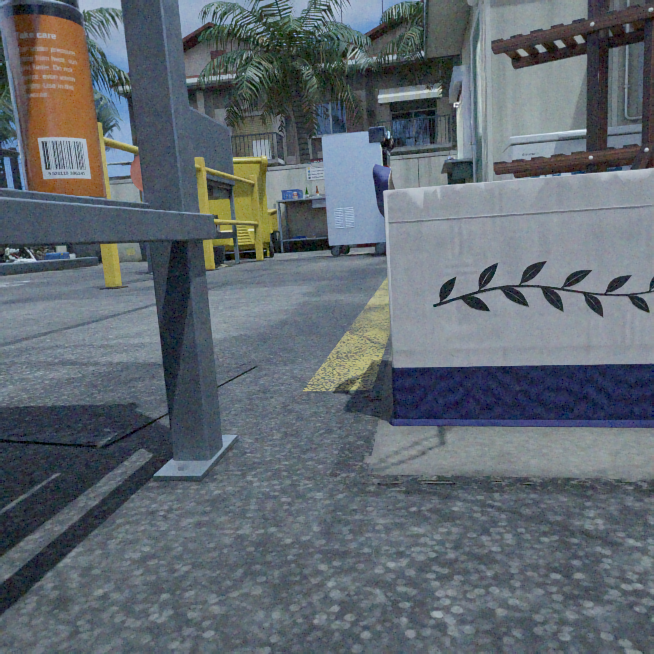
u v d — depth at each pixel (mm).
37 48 465
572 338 607
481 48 4869
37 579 399
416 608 340
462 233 612
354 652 308
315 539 424
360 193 6120
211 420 584
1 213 291
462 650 305
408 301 636
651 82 1675
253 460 585
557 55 1989
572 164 1803
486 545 402
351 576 376
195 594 368
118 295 2882
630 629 313
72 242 349
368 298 1995
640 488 465
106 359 1190
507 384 627
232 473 556
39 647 330
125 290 3210
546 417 625
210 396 584
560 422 619
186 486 534
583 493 469
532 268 604
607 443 564
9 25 465
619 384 604
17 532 469
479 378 632
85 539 449
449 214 612
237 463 580
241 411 758
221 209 7448
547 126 4766
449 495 480
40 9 463
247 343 1266
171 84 525
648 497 456
